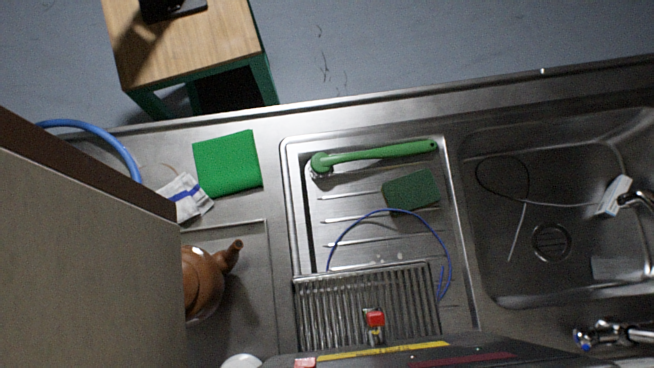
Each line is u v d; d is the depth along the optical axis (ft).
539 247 3.644
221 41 3.746
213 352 3.080
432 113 3.343
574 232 3.656
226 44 3.740
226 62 3.739
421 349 1.651
